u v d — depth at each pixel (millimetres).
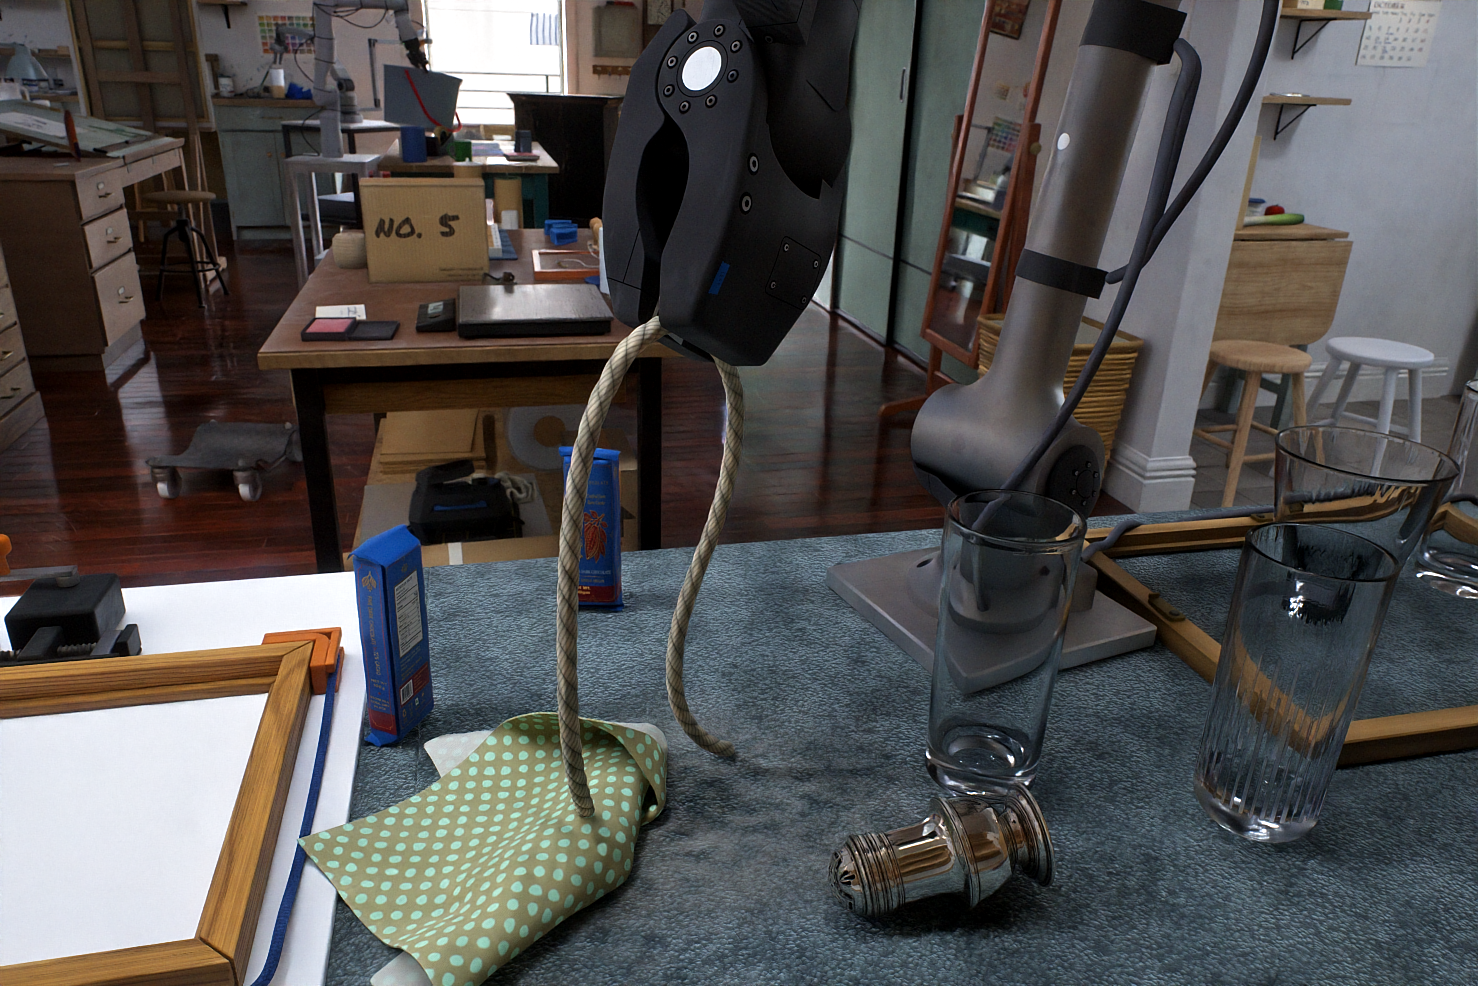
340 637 619
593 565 688
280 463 3281
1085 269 617
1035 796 538
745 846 497
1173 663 664
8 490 3020
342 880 460
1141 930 455
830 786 540
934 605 676
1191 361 2982
